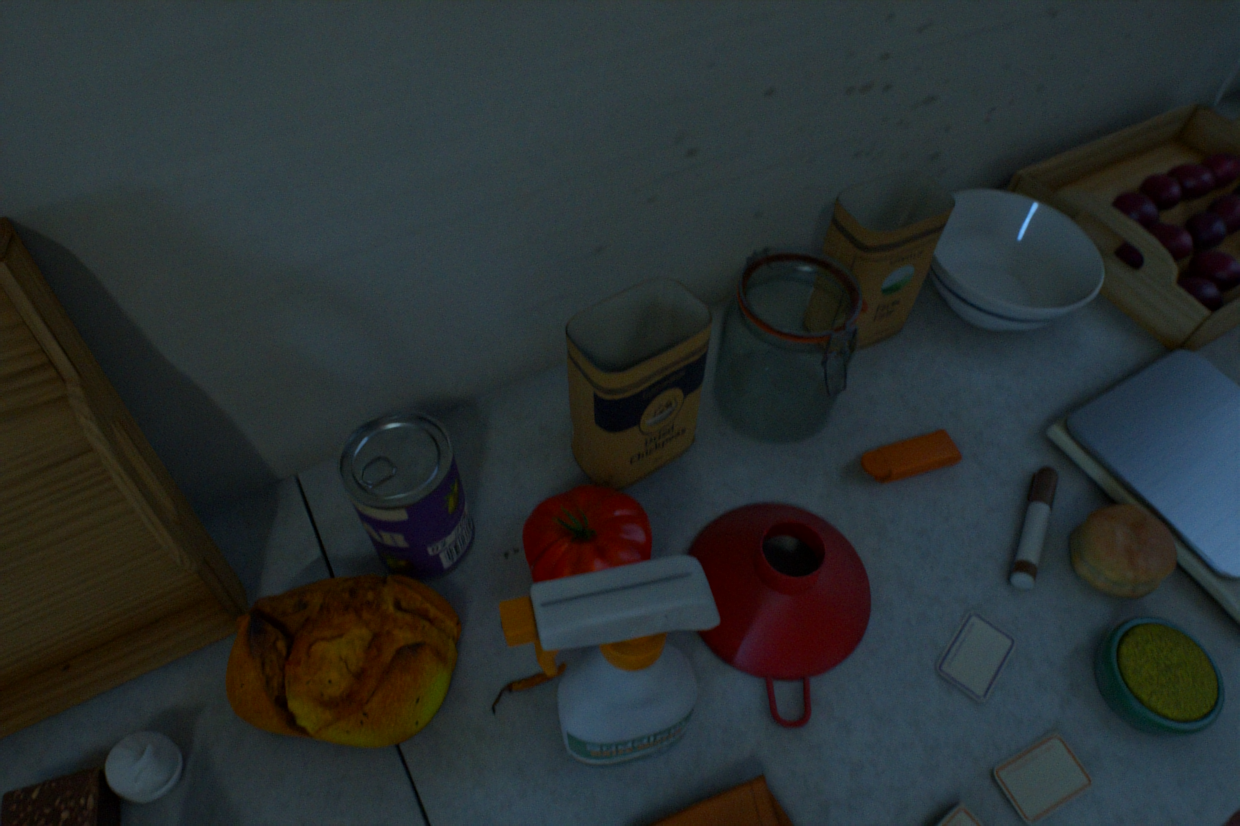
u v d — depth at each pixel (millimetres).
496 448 640
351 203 473
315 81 408
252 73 388
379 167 465
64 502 458
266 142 418
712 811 459
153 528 426
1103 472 607
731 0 504
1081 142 892
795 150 647
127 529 488
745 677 527
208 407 529
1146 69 846
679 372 538
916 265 641
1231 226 795
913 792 482
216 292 468
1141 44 802
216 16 360
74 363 386
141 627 531
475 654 535
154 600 525
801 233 738
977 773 488
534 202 547
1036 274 751
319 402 580
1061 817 472
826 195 714
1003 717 510
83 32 336
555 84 485
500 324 620
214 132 399
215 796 473
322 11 383
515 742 499
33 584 475
